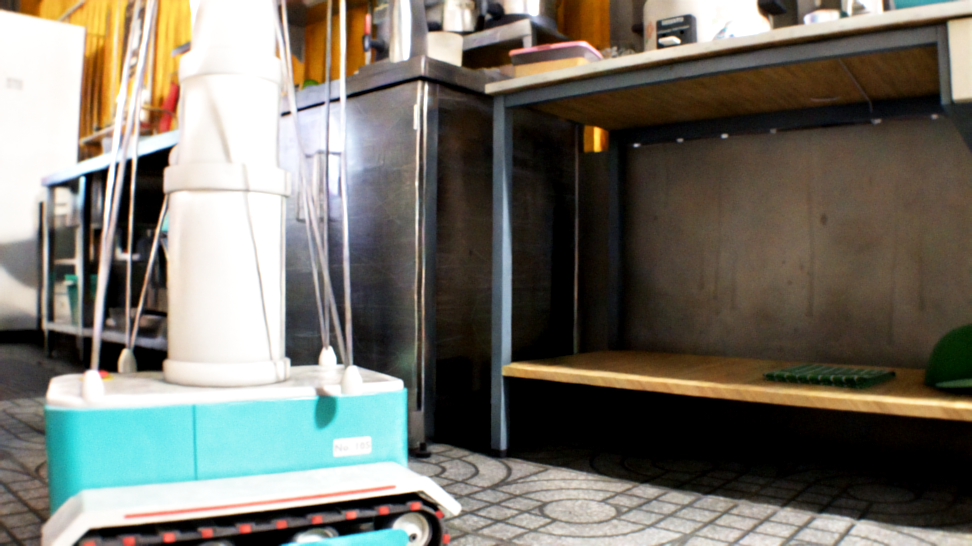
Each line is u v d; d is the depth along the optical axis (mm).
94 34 4288
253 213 936
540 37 1919
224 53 919
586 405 2047
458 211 1630
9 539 950
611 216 1930
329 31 1045
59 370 2802
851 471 1405
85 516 707
